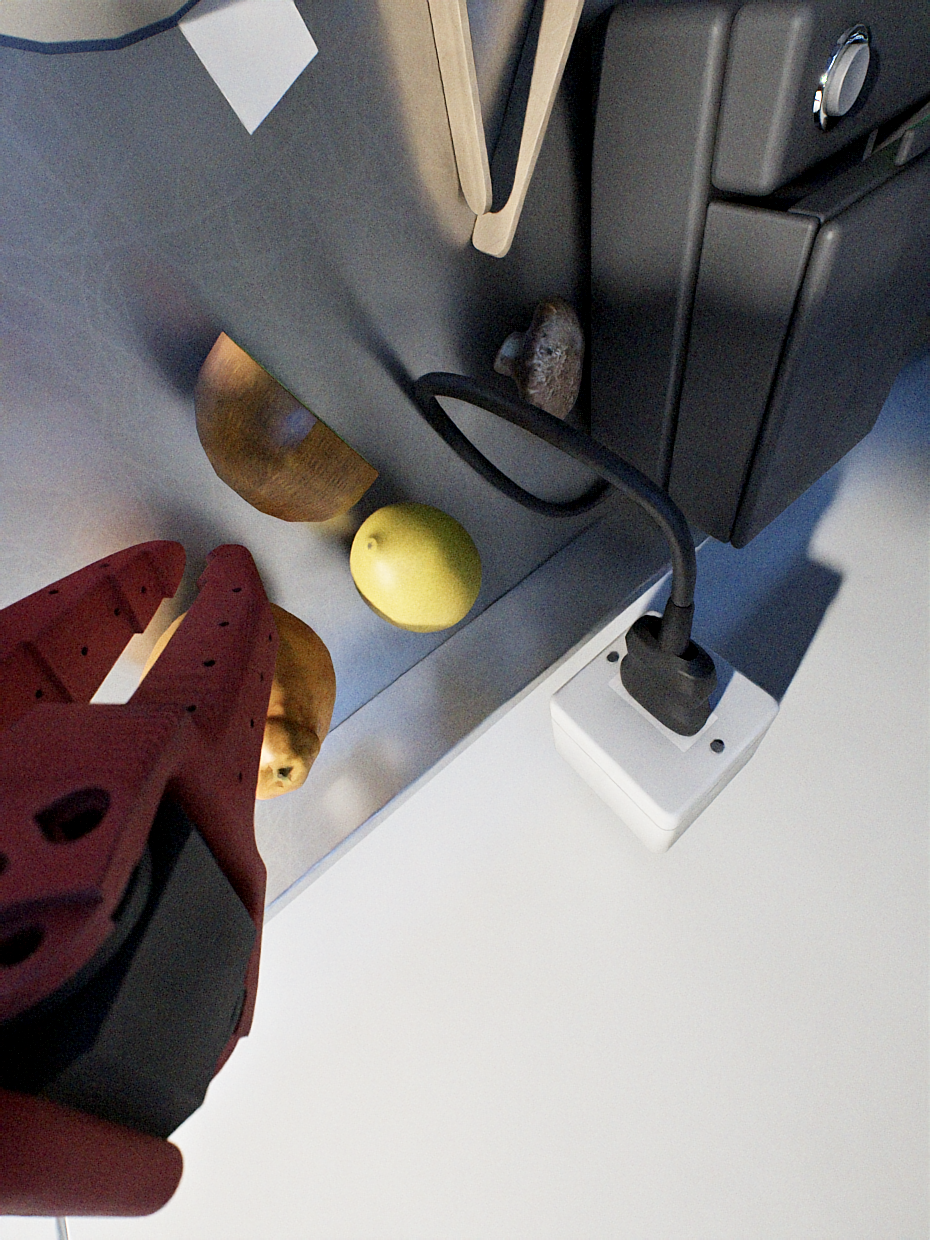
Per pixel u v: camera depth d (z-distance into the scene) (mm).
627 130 184
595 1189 195
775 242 167
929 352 443
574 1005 228
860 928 227
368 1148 212
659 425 248
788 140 153
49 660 86
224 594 96
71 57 114
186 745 61
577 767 262
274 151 145
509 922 250
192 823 62
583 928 244
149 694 76
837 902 234
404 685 306
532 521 312
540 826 273
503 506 288
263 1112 223
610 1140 202
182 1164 60
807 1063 206
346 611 256
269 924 266
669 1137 200
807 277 165
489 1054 223
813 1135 194
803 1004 216
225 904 66
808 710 285
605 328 242
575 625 311
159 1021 53
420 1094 219
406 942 252
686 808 206
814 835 250
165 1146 57
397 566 200
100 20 111
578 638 306
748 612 326
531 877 259
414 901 262
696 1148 197
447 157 174
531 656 304
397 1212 200
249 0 126
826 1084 201
